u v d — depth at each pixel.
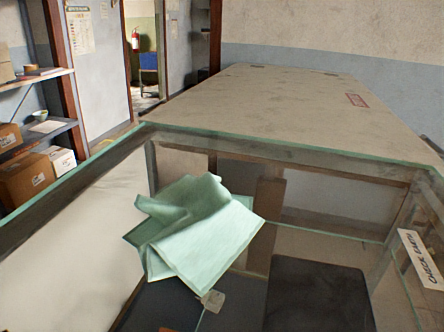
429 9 0.997
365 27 1.112
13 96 1.656
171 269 0.210
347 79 1.083
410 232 0.258
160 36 3.585
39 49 1.743
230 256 0.222
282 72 1.132
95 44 2.343
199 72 4.311
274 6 1.197
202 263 0.215
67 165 1.887
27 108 1.784
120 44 2.705
